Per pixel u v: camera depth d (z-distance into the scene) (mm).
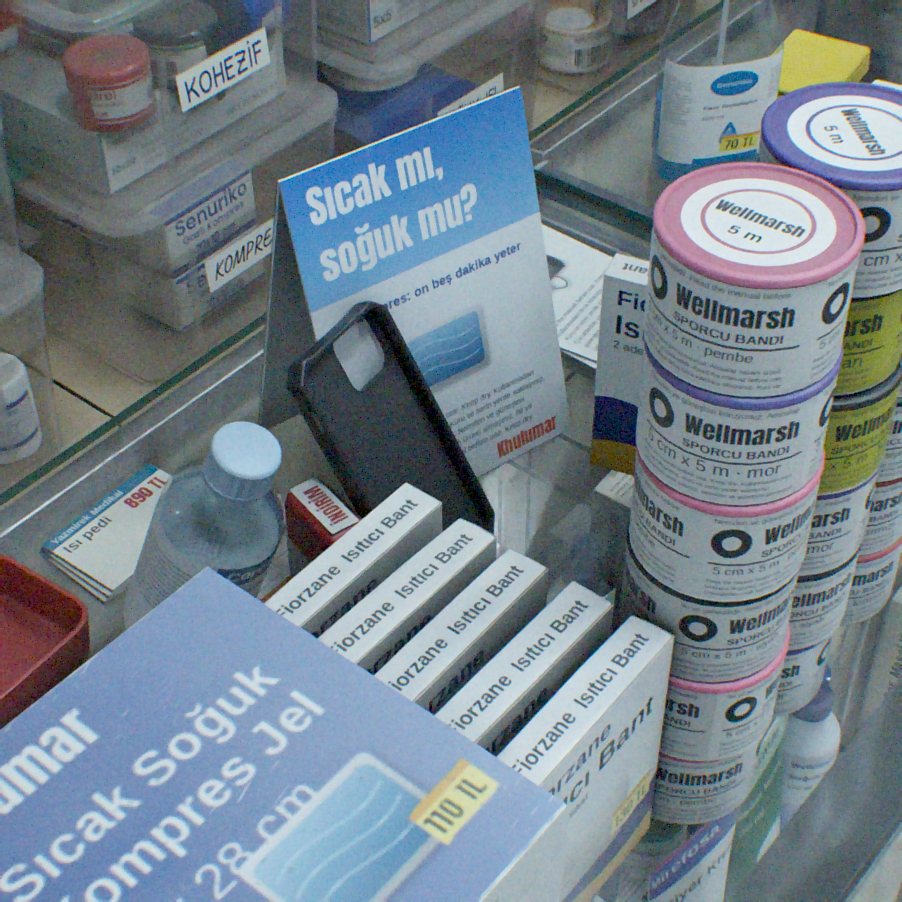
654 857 978
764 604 624
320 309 794
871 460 656
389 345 816
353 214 786
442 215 819
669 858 806
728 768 697
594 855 669
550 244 1039
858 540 699
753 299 518
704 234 533
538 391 900
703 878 843
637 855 979
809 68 1193
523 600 650
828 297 525
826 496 661
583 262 1023
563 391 912
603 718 601
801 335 531
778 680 677
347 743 535
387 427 811
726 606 618
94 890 494
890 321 608
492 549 673
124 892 494
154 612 580
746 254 524
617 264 817
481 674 615
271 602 645
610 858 691
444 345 848
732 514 581
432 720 542
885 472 734
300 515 787
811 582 699
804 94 602
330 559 662
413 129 790
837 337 547
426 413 834
